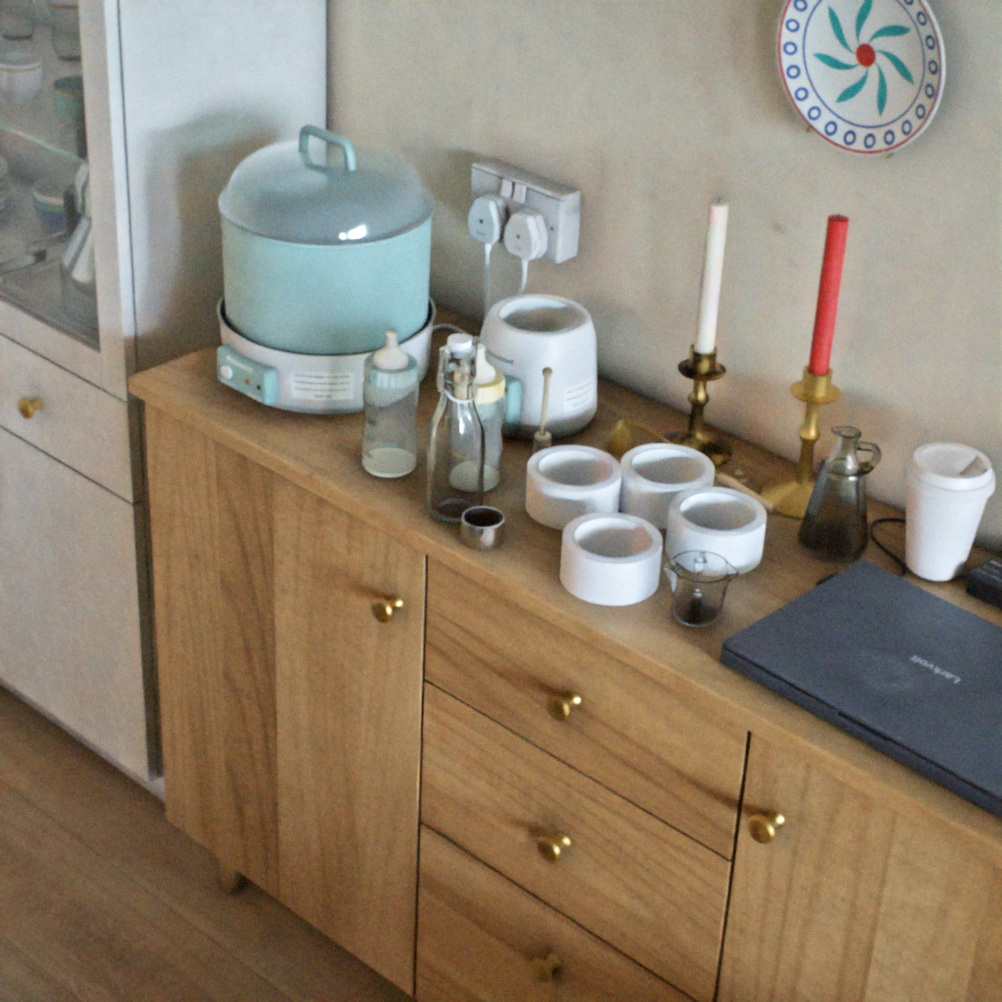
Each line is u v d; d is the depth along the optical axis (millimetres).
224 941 2737
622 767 2061
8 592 2978
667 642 1983
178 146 2484
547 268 2478
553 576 2076
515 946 2296
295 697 2426
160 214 2504
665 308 2369
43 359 2685
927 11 1963
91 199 2480
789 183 2184
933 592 2085
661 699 1985
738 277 2278
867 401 2214
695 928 2070
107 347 2570
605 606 2033
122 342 2543
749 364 2311
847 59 2063
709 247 2184
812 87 2098
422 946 2426
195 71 2460
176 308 2583
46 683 2996
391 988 2676
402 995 2666
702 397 2275
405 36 2506
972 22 1966
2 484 2878
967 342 2099
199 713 2590
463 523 2110
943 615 1999
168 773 2698
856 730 1855
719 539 2068
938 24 1993
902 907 1860
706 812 1998
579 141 2370
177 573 2510
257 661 2455
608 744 2063
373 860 2434
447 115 2504
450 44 2458
